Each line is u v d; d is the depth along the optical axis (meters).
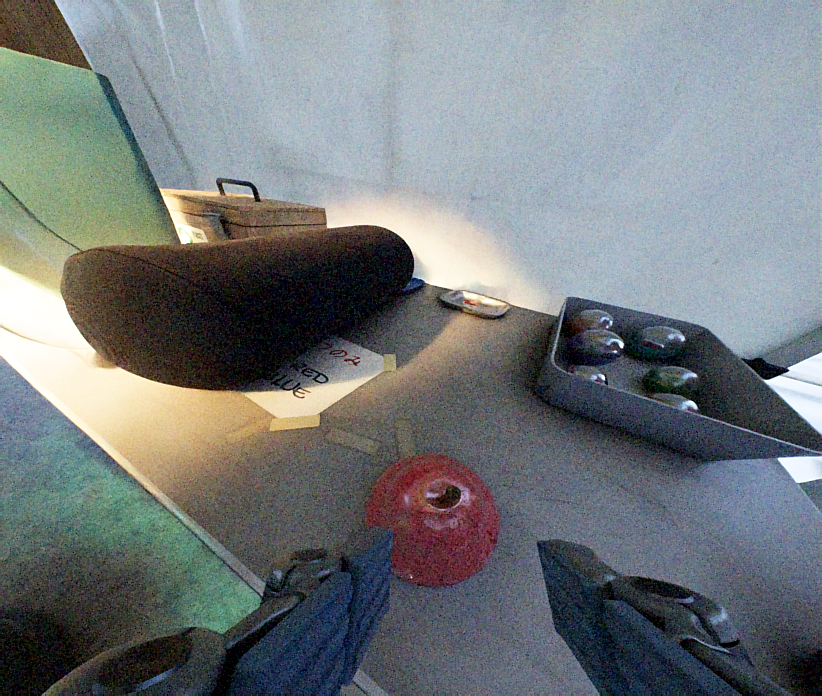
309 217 0.497
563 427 0.244
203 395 0.230
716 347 0.320
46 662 0.400
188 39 0.671
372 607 0.056
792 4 0.312
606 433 0.243
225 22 0.596
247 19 0.558
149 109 0.876
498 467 0.199
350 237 0.294
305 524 0.152
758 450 0.188
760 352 0.510
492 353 0.350
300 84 0.609
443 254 0.714
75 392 0.217
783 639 0.132
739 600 0.144
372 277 0.301
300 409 0.227
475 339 0.379
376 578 0.060
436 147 0.558
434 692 0.106
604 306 0.410
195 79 0.732
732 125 0.379
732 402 0.253
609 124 0.428
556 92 0.428
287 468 0.181
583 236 0.549
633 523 0.174
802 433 0.193
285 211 0.454
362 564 0.054
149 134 0.948
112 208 0.272
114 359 0.177
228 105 0.722
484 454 0.208
